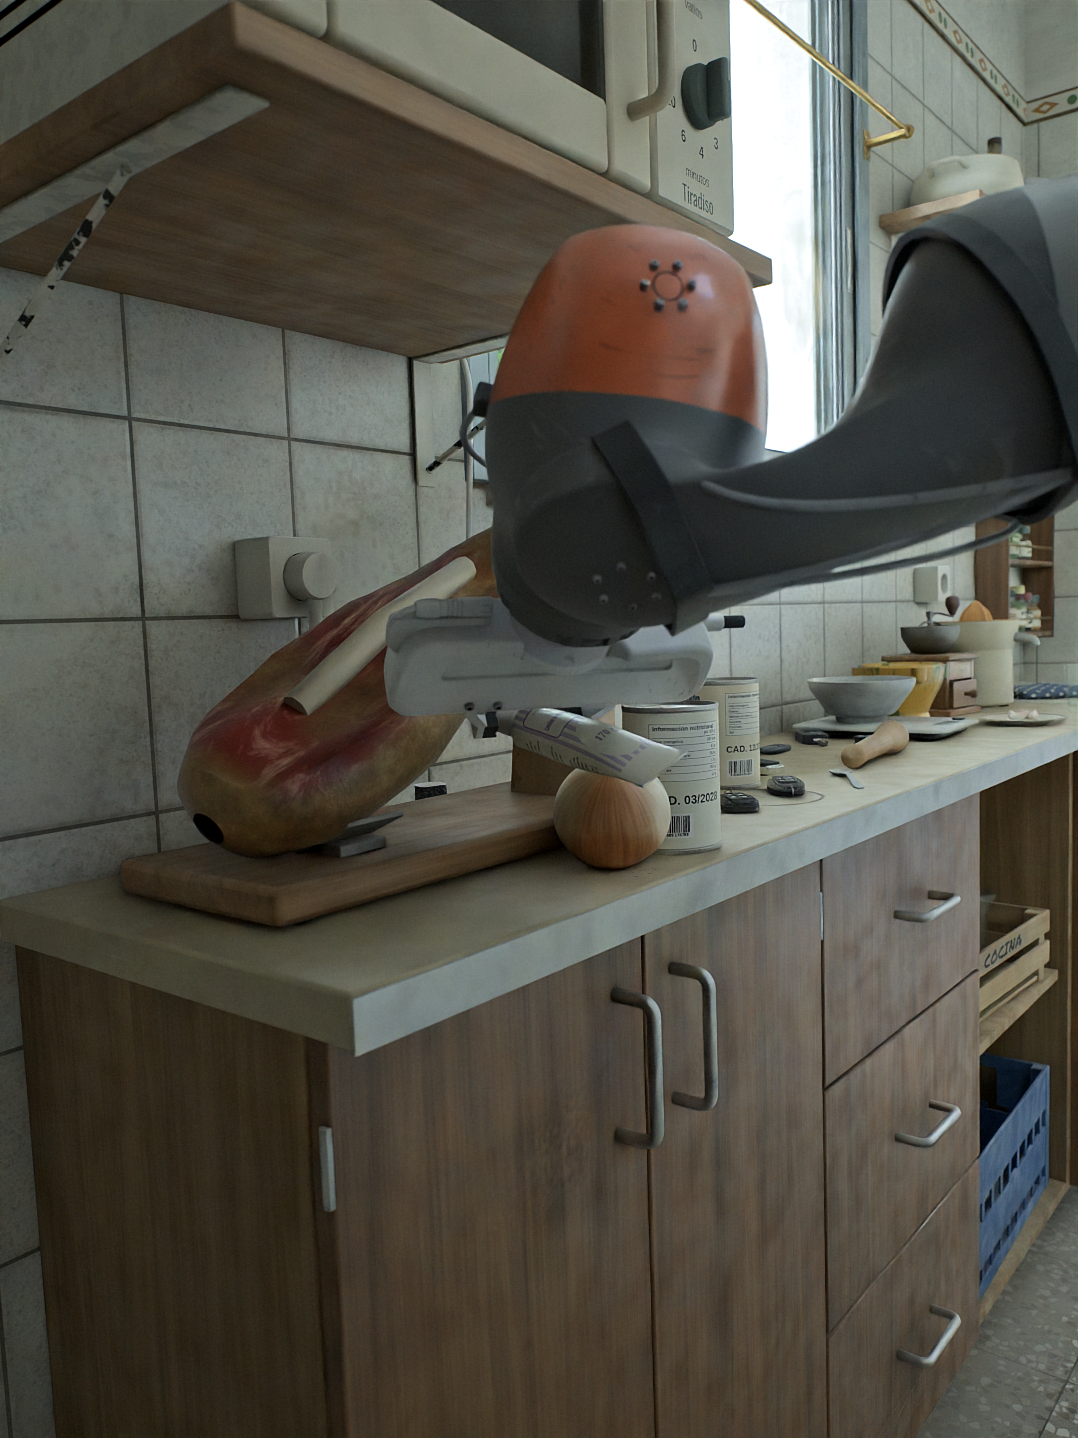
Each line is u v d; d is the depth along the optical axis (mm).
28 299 783
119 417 839
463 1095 664
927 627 1829
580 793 779
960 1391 1519
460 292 862
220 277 804
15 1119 794
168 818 882
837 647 1829
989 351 440
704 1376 896
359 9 560
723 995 901
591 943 694
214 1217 658
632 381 469
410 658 641
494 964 624
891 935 1172
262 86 525
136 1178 711
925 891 1245
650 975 817
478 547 896
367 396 1029
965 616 1978
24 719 790
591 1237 770
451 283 839
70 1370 795
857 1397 1140
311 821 695
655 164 769
